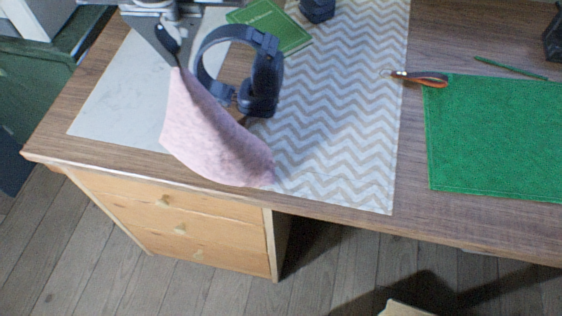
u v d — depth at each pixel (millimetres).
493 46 891
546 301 1310
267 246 1029
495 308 1299
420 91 821
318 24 925
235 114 788
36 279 1345
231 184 674
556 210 681
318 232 1435
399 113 788
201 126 549
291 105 798
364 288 1331
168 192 830
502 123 773
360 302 1308
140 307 1298
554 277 1352
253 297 1315
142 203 927
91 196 966
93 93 815
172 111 547
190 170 721
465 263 1377
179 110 536
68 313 1288
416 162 731
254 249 1051
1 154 1405
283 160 730
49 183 1538
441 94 811
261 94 713
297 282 1341
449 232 659
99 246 1406
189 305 1302
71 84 829
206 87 755
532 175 712
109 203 982
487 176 710
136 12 409
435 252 1397
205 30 915
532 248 645
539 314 1289
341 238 1424
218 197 715
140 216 1019
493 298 1315
